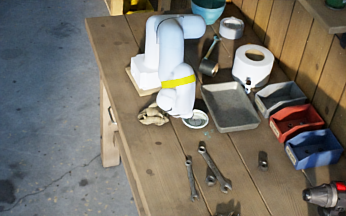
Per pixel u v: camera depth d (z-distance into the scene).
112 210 2.666
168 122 1.935
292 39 2.133
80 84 3.379
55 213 2.623
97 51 2.222
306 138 1.869
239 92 2.082
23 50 3.594
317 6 1.665
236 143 1.884
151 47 1.971
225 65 2.226
